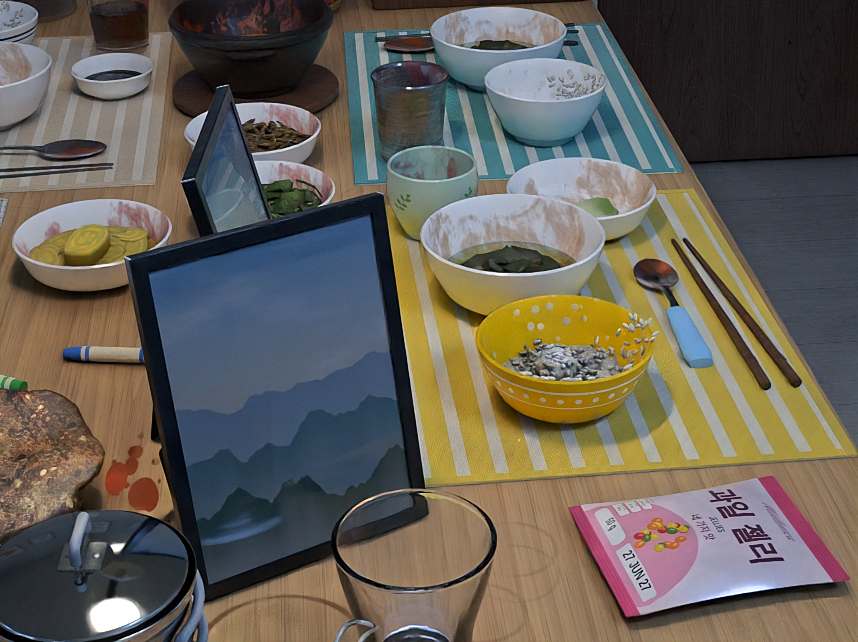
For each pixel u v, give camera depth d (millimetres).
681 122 3192
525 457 1002
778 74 3159
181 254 827
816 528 936
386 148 1411
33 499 923
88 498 970
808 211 3041
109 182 1388
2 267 1248
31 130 1497
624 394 1014
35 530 780
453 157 1293
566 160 1338
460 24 1626
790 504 941
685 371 1094
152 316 825
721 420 1038
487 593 886
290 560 900
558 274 1111
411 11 1811
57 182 1389
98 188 1381
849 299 2725
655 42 3101
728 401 1059
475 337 1139
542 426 1034
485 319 1058
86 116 1528
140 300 820
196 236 1295
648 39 3096
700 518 912
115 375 1100
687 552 885
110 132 1491
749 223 2997
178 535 789
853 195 3105
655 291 1199
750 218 3016
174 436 846
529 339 1087
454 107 1540
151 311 825
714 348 1122
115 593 732
